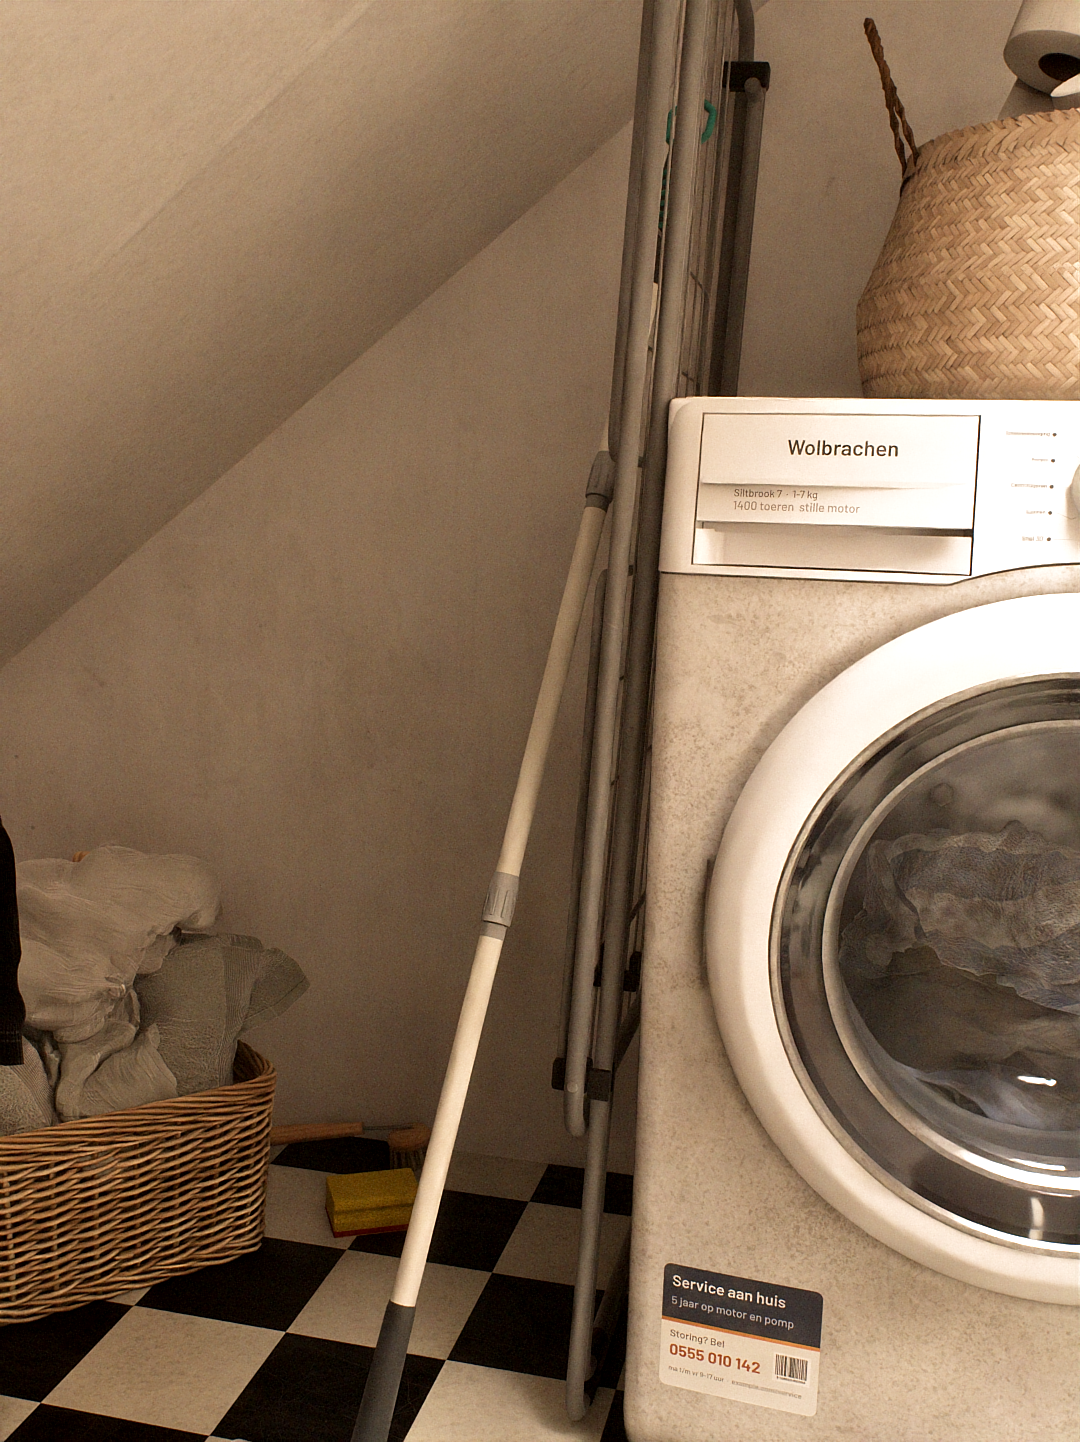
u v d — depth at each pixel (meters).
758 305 1.495
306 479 1.639
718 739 1.019
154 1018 1.438
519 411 1.570
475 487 1.594
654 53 0.990
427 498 1.608
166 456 1.492
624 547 1.042
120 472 1.449
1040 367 1.075
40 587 1.598
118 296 1.121
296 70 0.996
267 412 1.571
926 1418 1.038
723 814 1.032
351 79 1.057
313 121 1.076
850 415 0.985
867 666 0.953
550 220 1.534
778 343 1.496
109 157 0.946
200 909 1.437
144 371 1.273
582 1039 1.100
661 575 1.027
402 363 1.594
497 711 1.623
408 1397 1.232
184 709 1.715
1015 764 1.290
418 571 1.622
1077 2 1.139
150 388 1.314
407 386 1.596
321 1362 1.278
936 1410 1.035
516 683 1.613
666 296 1.030
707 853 1.037
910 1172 0.988
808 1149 0.994
